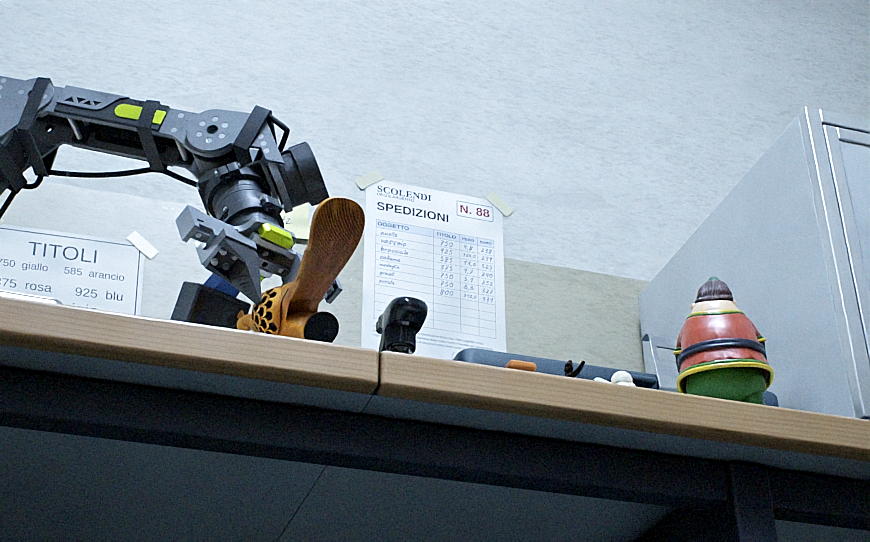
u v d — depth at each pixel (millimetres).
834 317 1612
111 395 1179
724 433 1282
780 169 1780
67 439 1284
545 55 2366
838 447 1312
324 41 2235
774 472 1342
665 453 1320
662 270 2057
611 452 1299
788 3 2622
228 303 1455
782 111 2470
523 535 1488
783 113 2469
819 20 2624
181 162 1560
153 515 1434
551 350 2067
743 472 1326
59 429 1172
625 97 2372
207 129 1509
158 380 1190
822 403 1608
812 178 1704
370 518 1446
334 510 1427
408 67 2261
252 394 1213
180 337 1163
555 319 2097
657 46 2458
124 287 1907
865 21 2663
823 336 1628
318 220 1294
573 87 2348
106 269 1912
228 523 1454
